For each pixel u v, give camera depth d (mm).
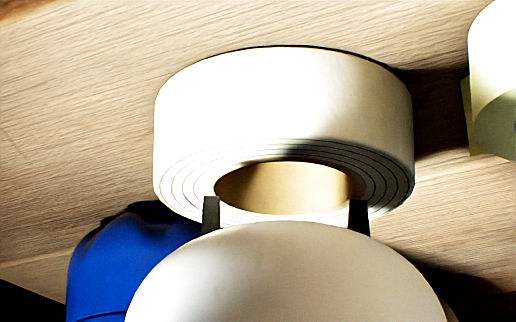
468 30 284
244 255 249
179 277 251
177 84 303
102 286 376
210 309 240
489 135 286
